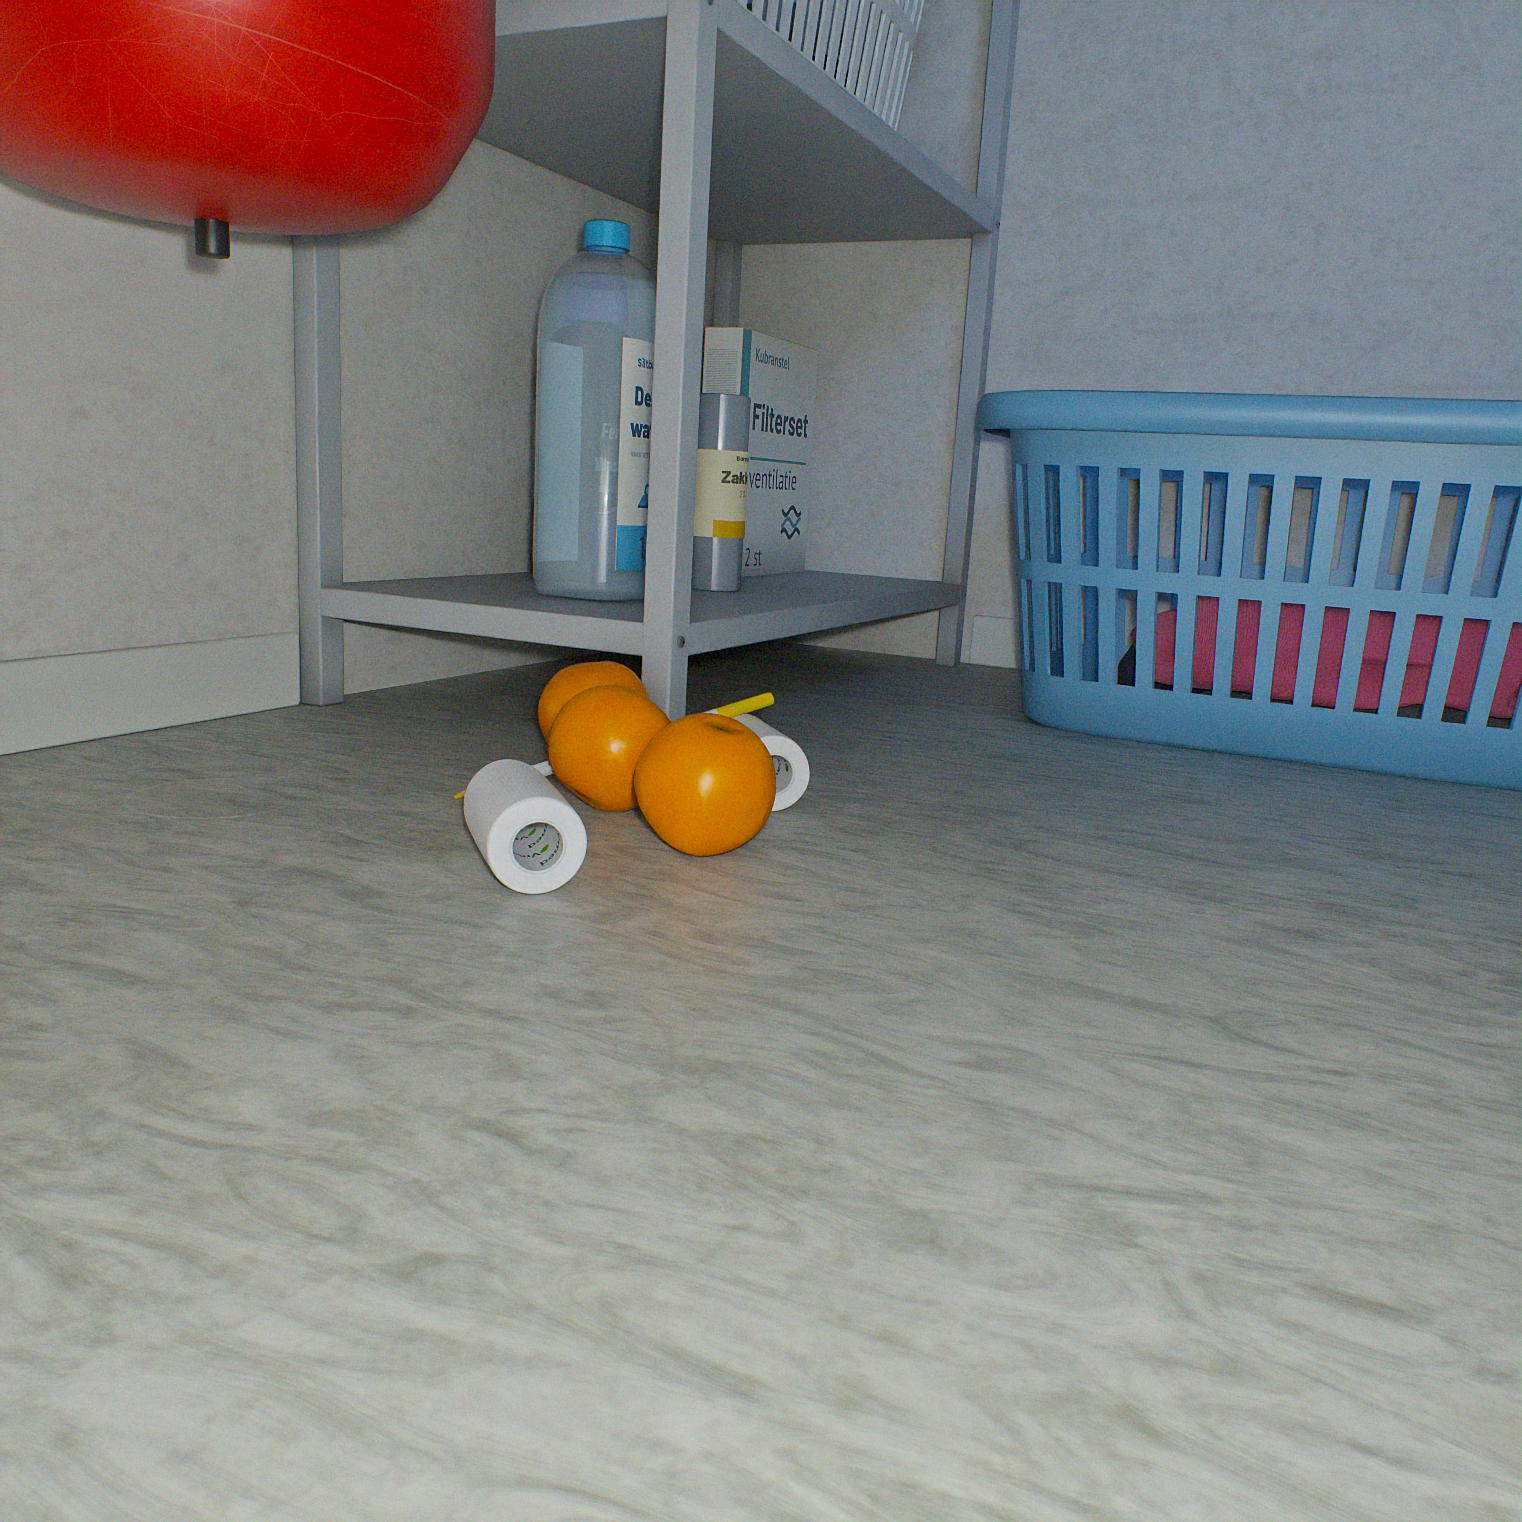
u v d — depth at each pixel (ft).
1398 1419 0.852
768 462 4.305
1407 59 3.799
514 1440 0.789
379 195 1.946
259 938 1.593
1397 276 3.906
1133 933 1.805
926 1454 0.797
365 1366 0.846
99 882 1.765
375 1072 1.259
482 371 3.627
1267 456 2.959
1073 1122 1.240
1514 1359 0.920
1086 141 4.228
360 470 3.251
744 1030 1.407
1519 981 1.700
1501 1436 0.841
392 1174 1.079
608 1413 0.817
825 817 2.349
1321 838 2.408
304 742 2.723
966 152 4.402
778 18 4.211
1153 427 2.982
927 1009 1.494
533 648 4.047
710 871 1.980
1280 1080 1.359
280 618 3.082
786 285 4.767
